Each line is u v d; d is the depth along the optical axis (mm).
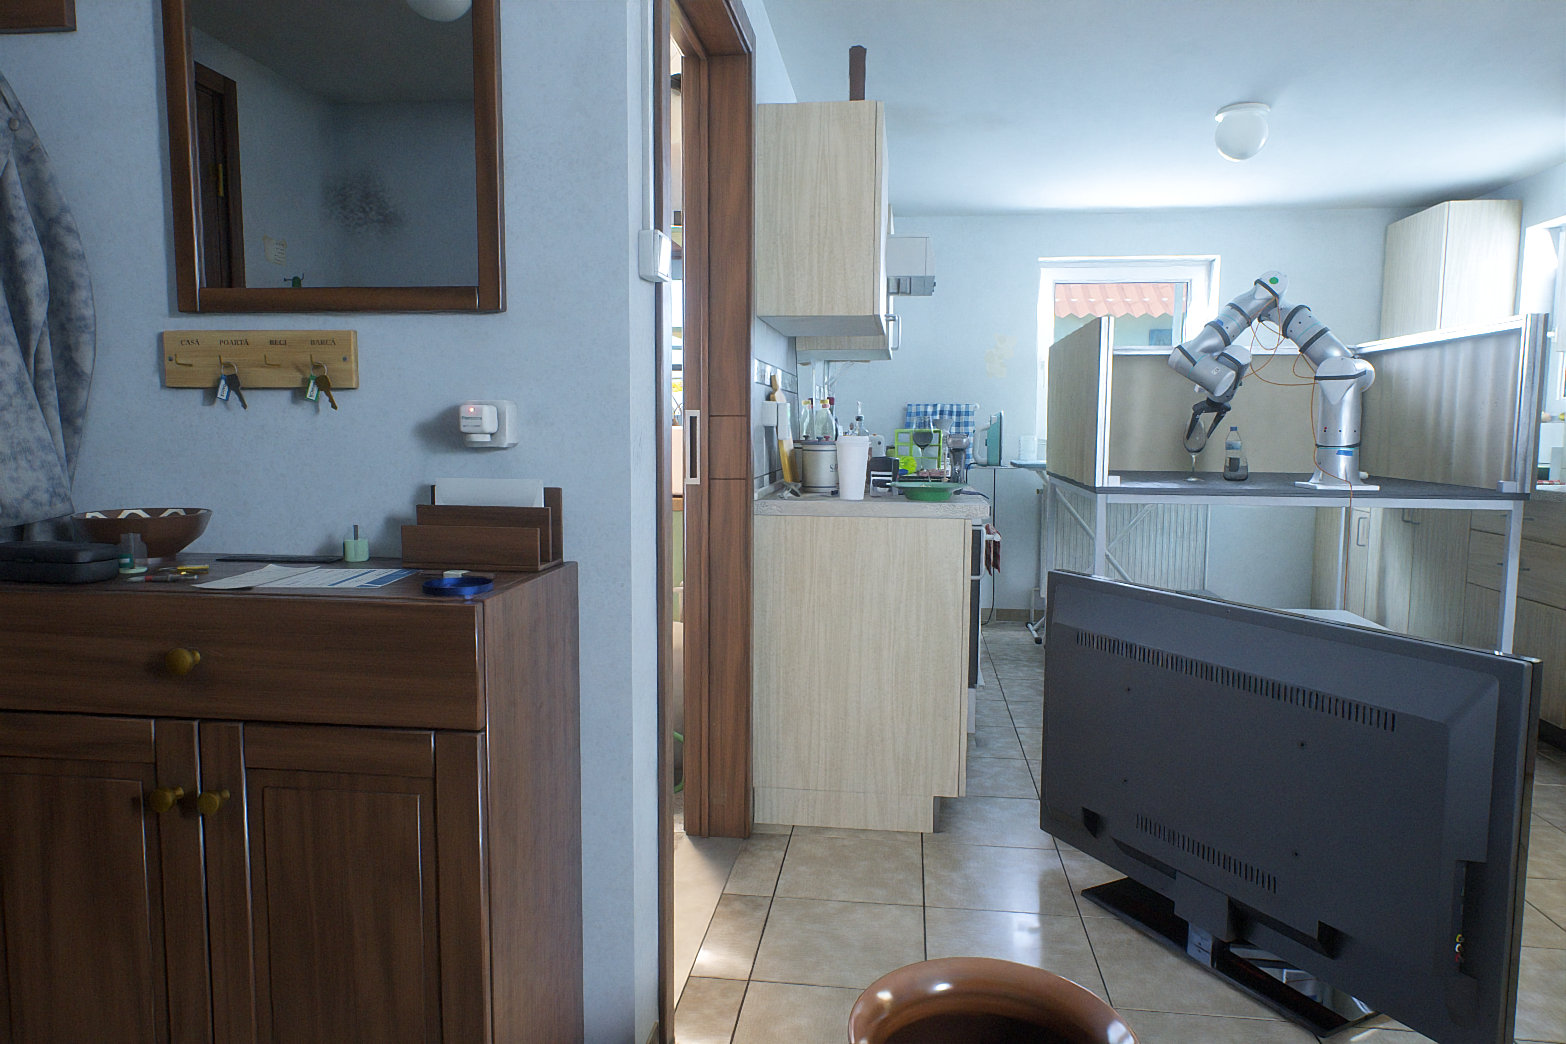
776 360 2945
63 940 1215
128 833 1191
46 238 1439
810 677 2547
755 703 2571
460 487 1405
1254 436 4502
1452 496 3198
